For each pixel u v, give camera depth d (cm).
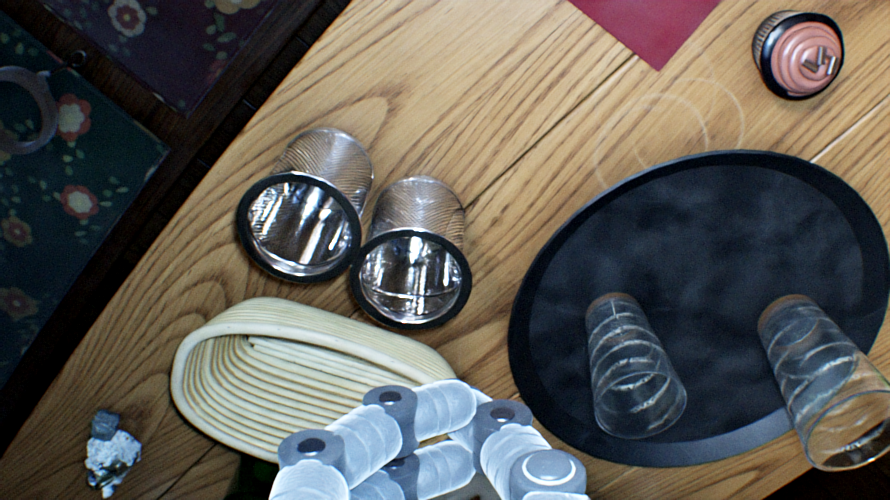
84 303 94.1
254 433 57.7
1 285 86.1
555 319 60.7
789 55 44.6
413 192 50.8
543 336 61.6
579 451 70.4
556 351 62.6
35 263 84.7
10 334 90.8
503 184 54.3
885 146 53.9
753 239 57.3
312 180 42.5
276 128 51.0
